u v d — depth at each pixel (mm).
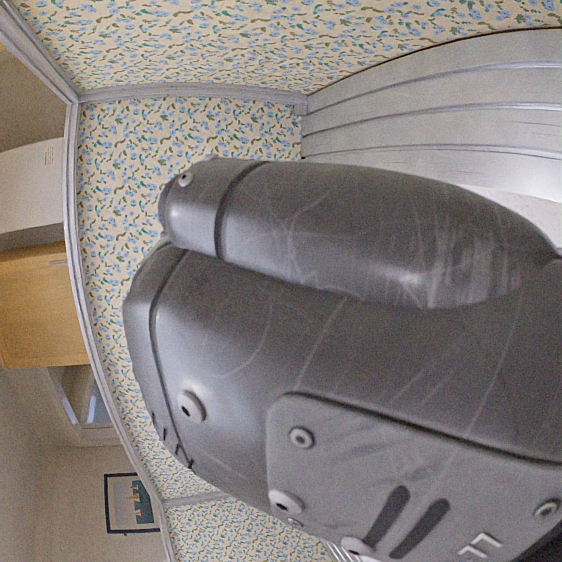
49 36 178
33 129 966
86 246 571
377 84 408
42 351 1115
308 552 741
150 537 1136
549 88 146
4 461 857
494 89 218
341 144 544
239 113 612
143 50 325
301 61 425
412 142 375
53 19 146
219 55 393
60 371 2275
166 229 51
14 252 1048
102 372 644
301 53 389
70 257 536
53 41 196
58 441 1595
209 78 507
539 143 189
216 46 355
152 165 579
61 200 982
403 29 254
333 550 698
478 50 211
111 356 672
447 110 308
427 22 218
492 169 261
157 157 577
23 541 582
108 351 664
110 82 426
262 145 661
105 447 1756
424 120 341
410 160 387
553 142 171
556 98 144
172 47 336
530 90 172
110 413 684
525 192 225
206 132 600
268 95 594
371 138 458
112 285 624
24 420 1303
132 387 721
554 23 84
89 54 280
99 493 1339
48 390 1448
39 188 912
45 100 932
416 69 321
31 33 144
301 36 325
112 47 284
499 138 238
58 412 1521
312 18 267
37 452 1317
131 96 483
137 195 587
